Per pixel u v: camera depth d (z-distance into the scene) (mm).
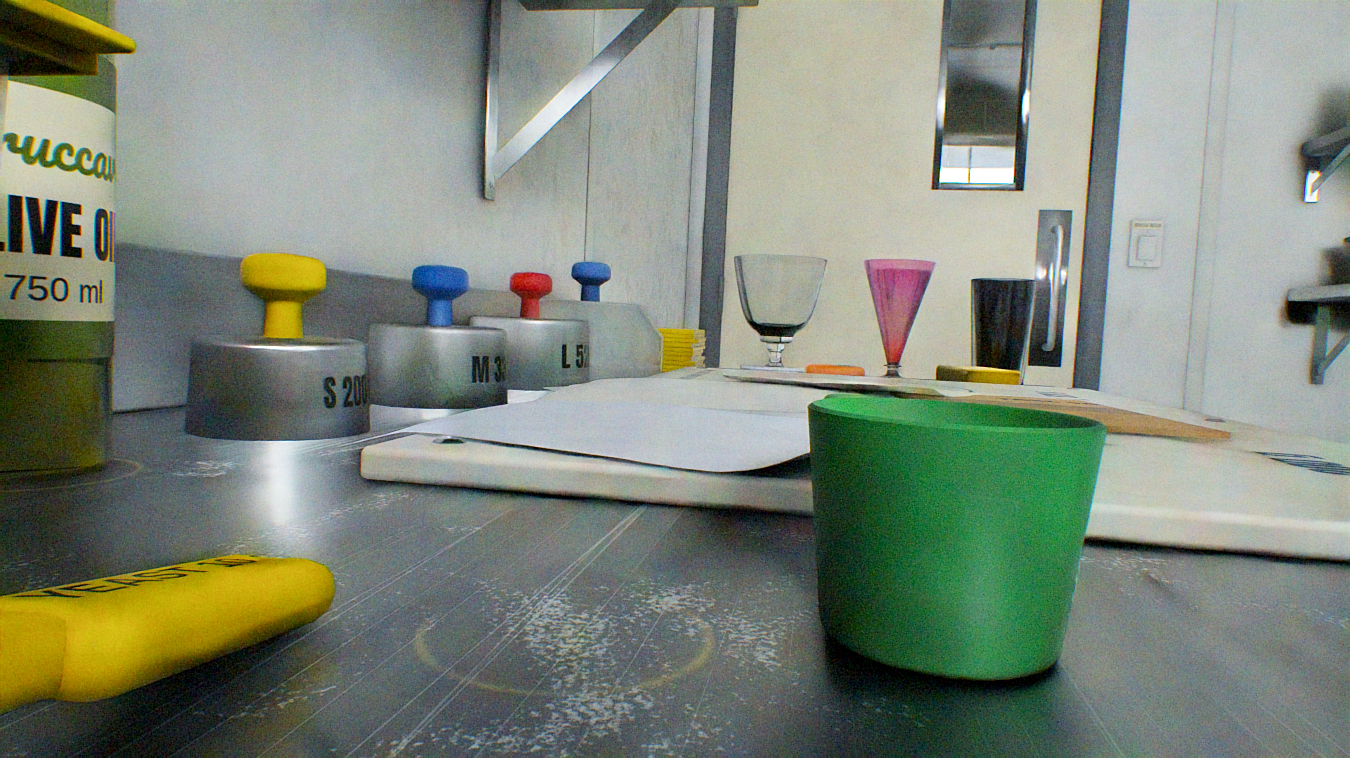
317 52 626
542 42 1097
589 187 1337
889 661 150
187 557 198
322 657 145
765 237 2281
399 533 229
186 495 262
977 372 972
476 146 913
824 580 163
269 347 375
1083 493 147
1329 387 2055
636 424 381
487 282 964
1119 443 418
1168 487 292
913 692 142
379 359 542
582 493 284
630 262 1658
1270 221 2059
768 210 2276
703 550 226
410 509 257
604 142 1420
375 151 713
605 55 901
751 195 2282
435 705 129
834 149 2237
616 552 220
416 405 533
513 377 703
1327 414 2059
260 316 548
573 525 247
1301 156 2040
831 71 2228
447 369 537
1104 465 338
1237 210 2071
